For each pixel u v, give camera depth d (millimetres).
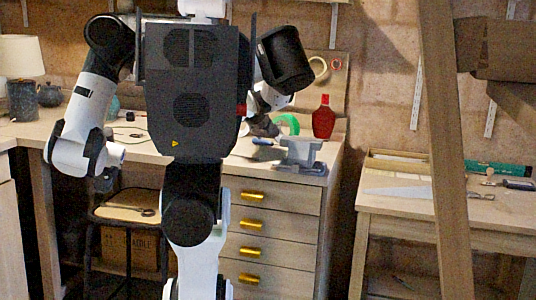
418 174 2042
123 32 1119
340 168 2193
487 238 1646
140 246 2354
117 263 2417
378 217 1717
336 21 2128
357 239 1750
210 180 1113
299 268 1803
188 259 1310
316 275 1815
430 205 1726
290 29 1203
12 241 1980
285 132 2203
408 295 2126
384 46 2118
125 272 2367
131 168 1884
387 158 2168
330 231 2048
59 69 2530
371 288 2165
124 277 2604
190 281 1335
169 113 1060
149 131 1073
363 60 2158
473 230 1650
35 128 2057
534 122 273
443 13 370
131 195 2025
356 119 2236
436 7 371
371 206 1692
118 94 2488
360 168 2298
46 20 2468
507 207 1744
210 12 1201
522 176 2076
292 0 2155
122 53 1121
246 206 1784
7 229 1945
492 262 2277
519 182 1962
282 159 1780
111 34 1108
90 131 1119
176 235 1043
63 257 2469
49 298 2164
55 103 2407
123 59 1137
